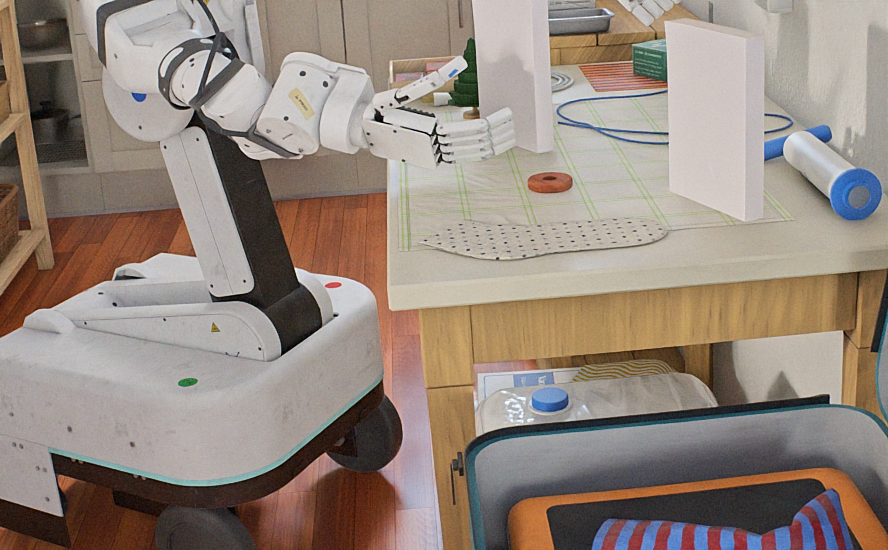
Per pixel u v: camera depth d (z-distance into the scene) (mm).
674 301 1233
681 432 1110
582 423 1104
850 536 988
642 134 1616
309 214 3795
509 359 1234
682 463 1120
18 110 3292
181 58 1561
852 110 1474
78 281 3341
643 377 1792
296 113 1441
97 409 1886
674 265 1188
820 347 1668
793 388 1809
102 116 3735
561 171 1479
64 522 2013
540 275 1177
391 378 2714
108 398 1868
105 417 1884
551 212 1341
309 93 1455
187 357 1947
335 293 2175
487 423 1715
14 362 1954
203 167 1912
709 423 1110
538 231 1277
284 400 1910
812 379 1713
